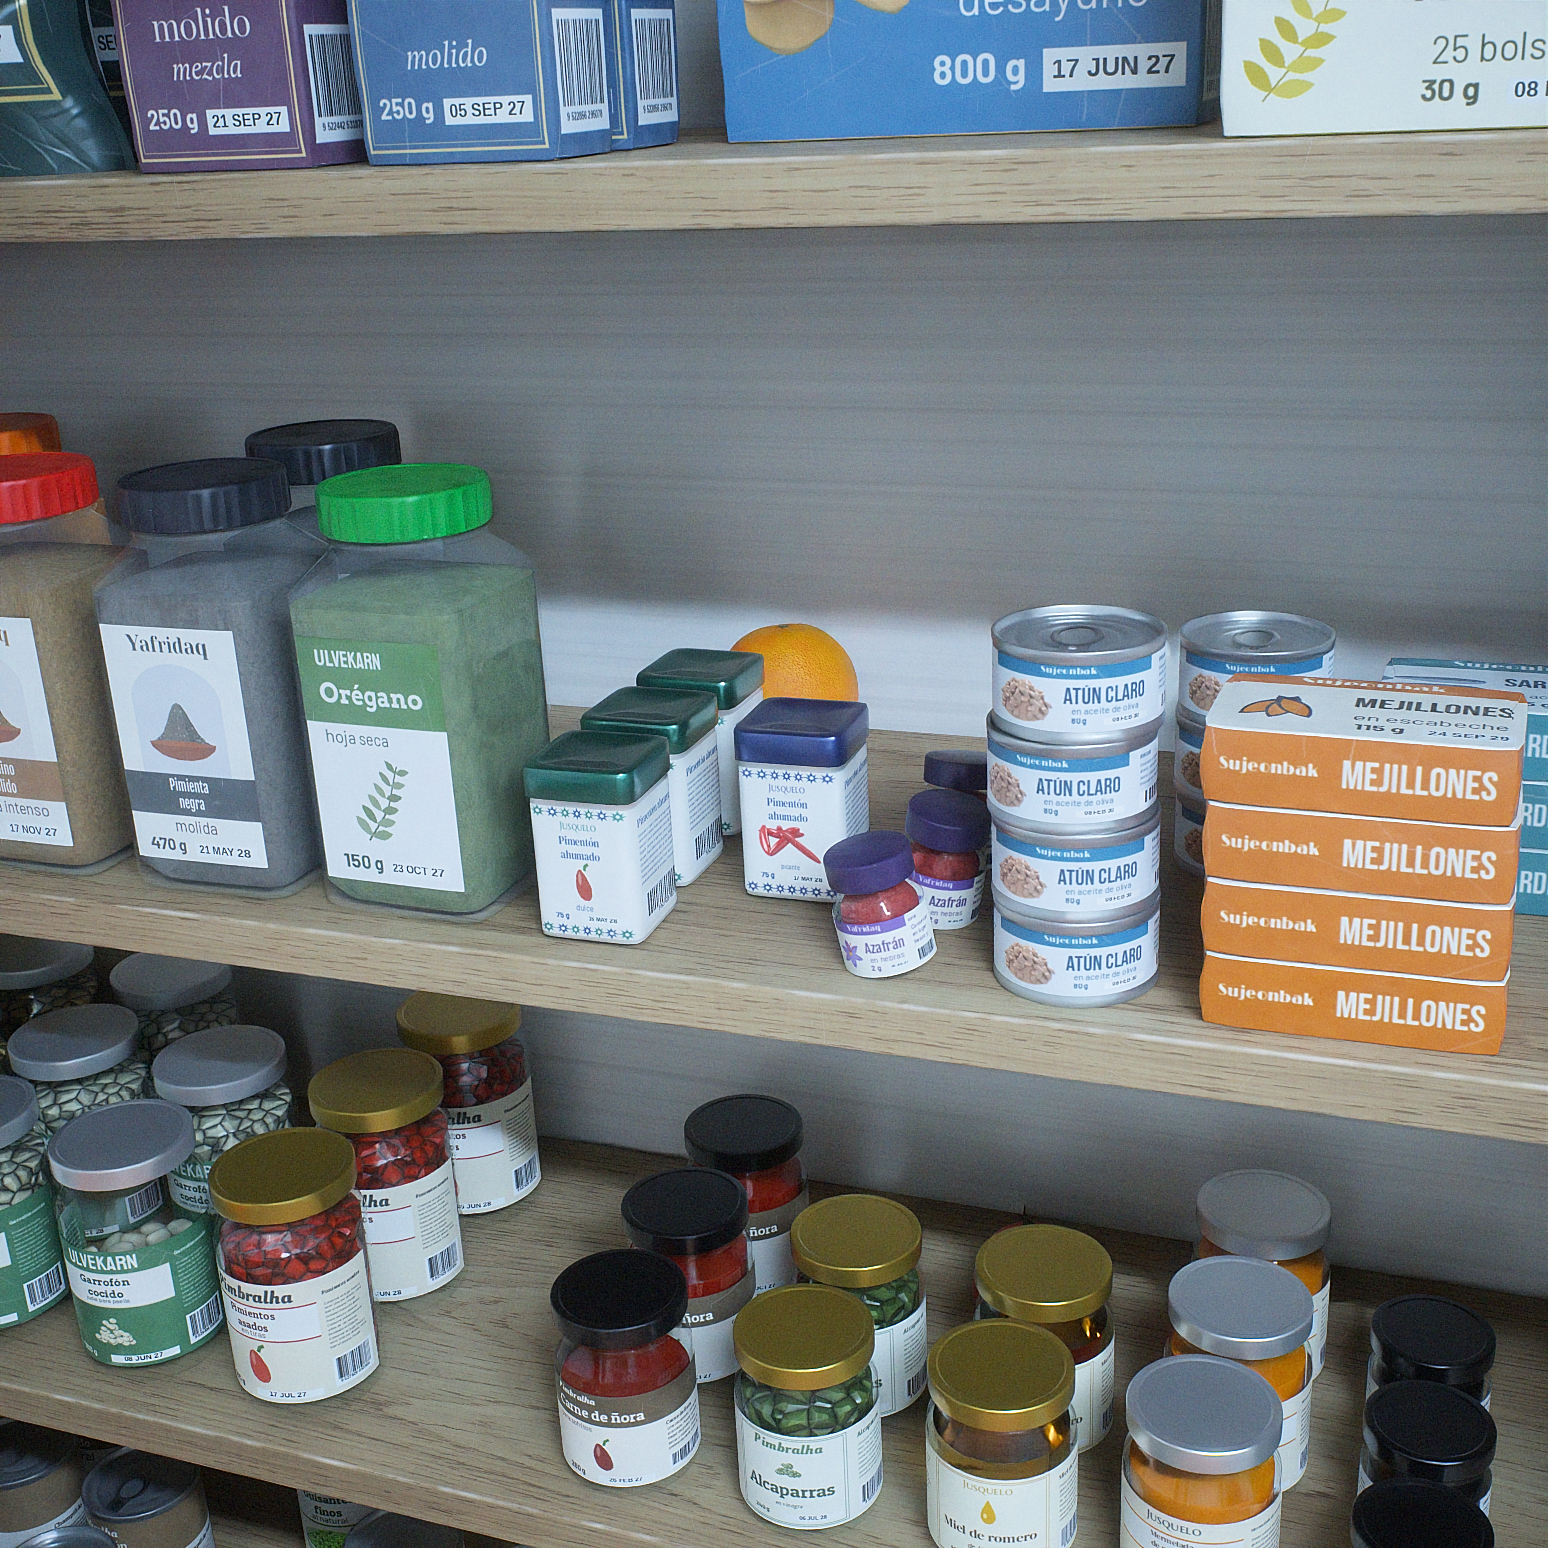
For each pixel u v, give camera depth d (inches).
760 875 33.39
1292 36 23.55
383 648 31.52
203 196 29.04
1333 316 35.75
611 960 31.59
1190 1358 33.64
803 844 32.90
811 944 31.80
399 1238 41.39
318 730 32.60
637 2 29.32
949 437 39.17
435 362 42.74
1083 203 24.53
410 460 43.84
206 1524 49.34
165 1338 40.11
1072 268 37.13
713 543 41.87
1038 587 39.60
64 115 31.50
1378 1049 27.62
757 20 29.25
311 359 43.85
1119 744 27.89
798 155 25.71
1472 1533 31.37
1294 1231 37.09
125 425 46.31
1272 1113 41.86
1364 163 23.21
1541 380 34.88
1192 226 36.09
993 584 39.92
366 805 32.78
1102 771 27.96
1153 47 27.59
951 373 38.69
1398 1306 37.02
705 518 41.73
